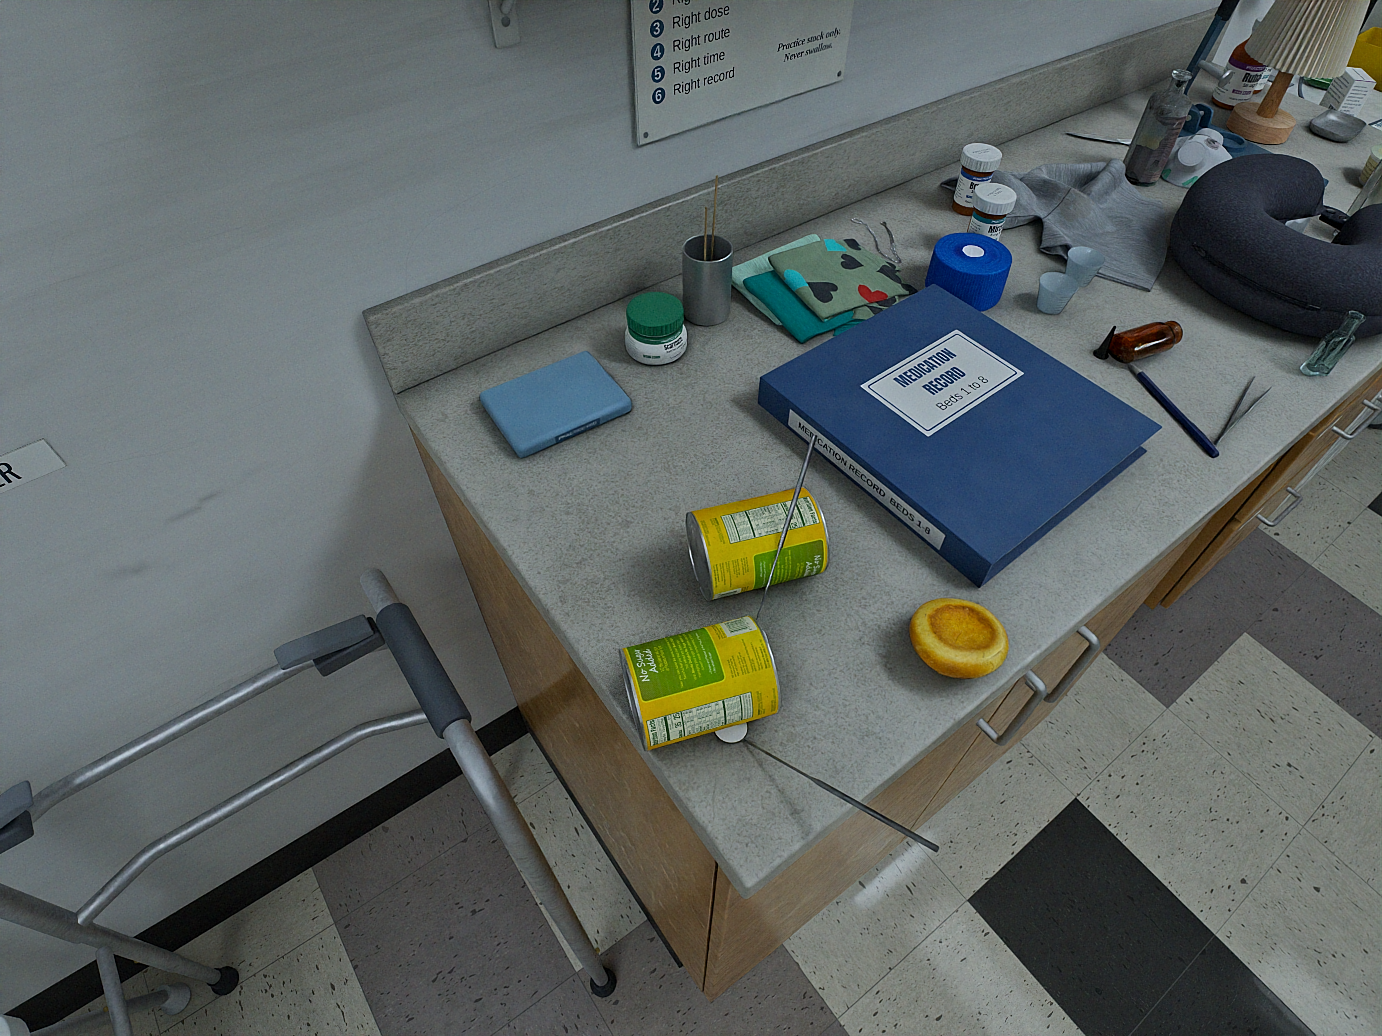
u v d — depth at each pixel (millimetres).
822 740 590
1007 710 958
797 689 616
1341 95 1328
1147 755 1502
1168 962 1272
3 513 676
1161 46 1283
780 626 652
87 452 689
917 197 1088
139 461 725
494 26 658
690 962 1087
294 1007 1233
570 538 710
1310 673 1610
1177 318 918
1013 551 697
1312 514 1884
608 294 918
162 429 719
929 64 1015
